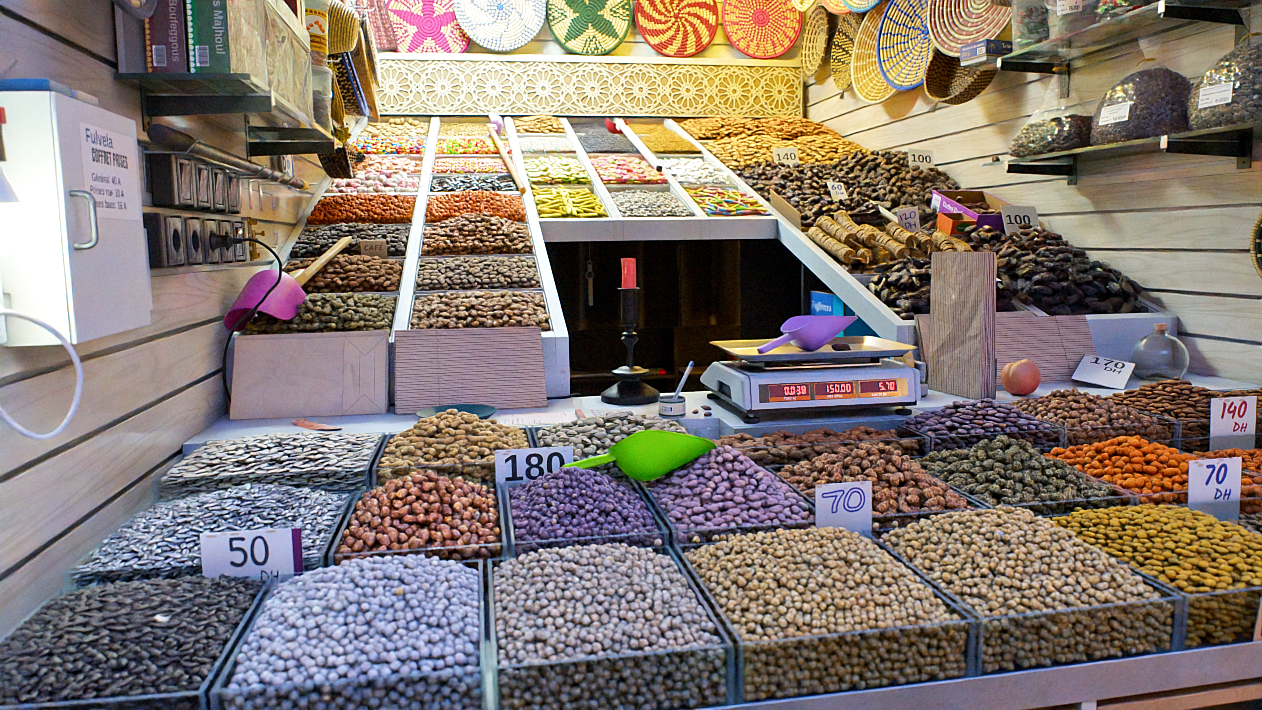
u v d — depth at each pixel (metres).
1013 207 2.758
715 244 4.369
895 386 1.691
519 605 0.909
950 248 2.505
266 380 1.807
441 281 2.202
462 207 2.791
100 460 1.219
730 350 1.710
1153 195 2.299
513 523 1.170
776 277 3.434
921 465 1.440
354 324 1.908
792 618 0.881
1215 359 2.120
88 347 1.195
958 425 1.549
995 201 2.964
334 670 0.796
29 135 0.950
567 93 4.415
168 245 1.419
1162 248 2.290
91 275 1.030
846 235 2.546
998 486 1.268
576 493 1.181
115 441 1.273
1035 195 2.797
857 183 3.328
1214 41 2.079
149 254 1.391
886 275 2.378
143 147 1.414
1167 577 0.978
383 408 1.816
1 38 0.987
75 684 0.761
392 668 0.796
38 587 1.030
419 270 2.329
